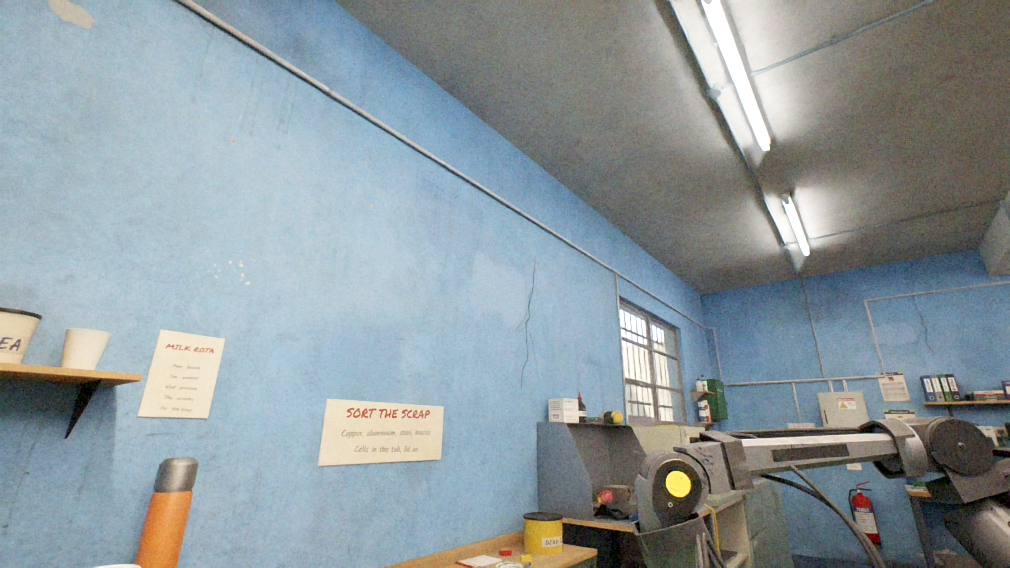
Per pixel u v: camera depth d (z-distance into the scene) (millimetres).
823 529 4232
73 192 1049
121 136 1145
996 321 3898
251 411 1259
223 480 1173
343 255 1596
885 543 3954
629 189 3157
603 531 2623
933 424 444
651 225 3698
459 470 1830
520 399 2245
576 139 2625
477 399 1997
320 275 1509
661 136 2593
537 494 2202
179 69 1286
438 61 2081
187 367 1156
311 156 1573
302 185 1523
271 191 1432
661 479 451
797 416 4588
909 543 3864
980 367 3884
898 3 1785
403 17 1862
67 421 967
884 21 1840
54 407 956
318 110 1633
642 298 3897
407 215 1881
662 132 2558
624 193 3210
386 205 1801
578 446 2567
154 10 1265
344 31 1807
